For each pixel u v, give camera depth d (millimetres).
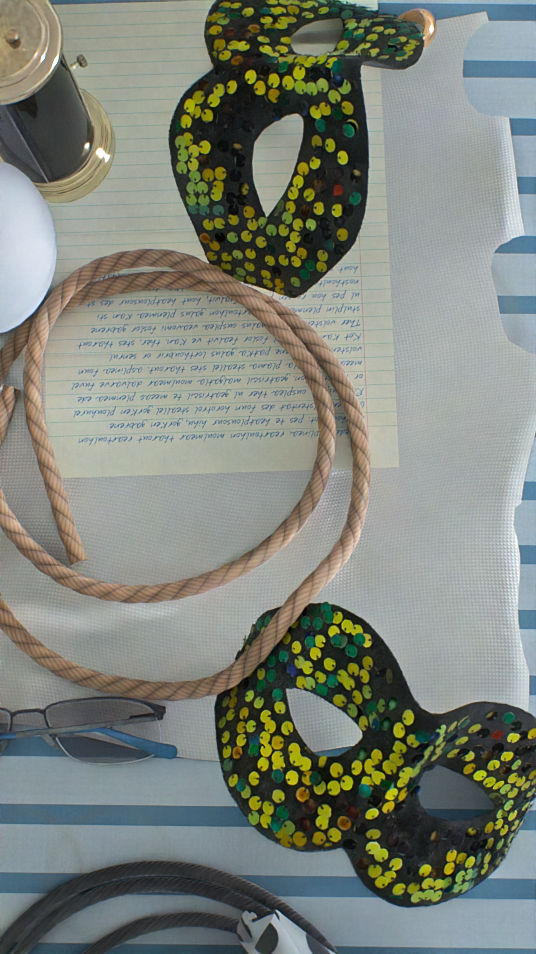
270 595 494
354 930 476
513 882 478
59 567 488
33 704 487
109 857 480
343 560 465
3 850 480
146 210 516
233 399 504
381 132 521
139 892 473
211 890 472
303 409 504
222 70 468
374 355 507
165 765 485
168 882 473
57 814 482
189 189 474
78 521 498
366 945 475
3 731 478
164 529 498
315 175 466
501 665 490
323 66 440
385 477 501
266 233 478
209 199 477
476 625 492
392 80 525
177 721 486
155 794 483
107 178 518
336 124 452
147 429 503
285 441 502
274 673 454
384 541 497
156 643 491
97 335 508
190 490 500
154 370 506
